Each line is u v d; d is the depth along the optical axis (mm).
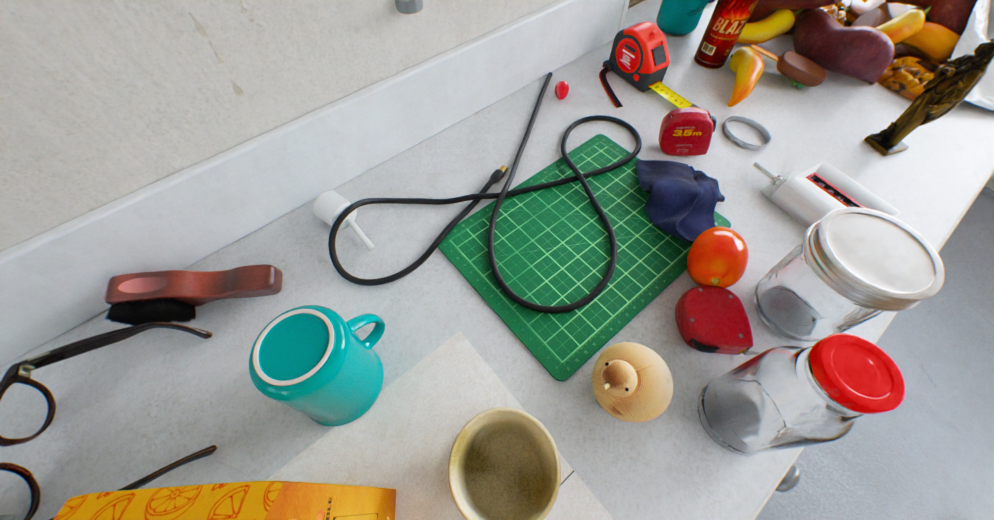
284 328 300
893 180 515
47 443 351
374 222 485
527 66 605
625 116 592
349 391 318
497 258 451
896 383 222
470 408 363
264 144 415
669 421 356
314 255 459
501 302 420
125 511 154
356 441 349
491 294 426
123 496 158
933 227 473
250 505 154
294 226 483
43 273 359
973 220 1599
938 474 1108
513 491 315
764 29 667
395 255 458
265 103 403
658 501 323
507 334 403
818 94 617
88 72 303
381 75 469
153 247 410
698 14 680
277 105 413
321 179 492
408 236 473
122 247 390
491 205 495
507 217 484
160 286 381
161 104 347
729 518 316
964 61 452
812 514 1060
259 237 474
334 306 423
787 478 374
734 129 573
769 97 614
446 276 442
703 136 508
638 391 310
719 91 623
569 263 446
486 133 574
